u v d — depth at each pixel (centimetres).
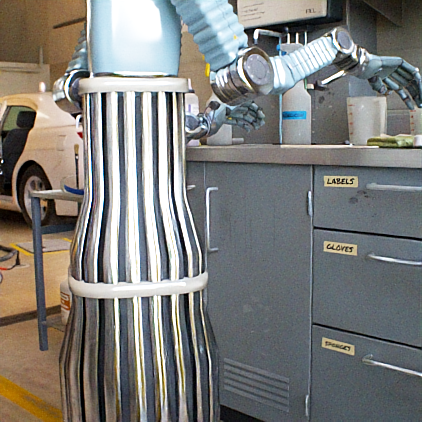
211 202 185.0
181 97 123.3
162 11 117.5
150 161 121.7
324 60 126.0
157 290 120.6
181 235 124.3
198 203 188.9
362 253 150.3
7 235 599.4
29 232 617.2
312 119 213.0
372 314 149.8
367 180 147.5
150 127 121.0
